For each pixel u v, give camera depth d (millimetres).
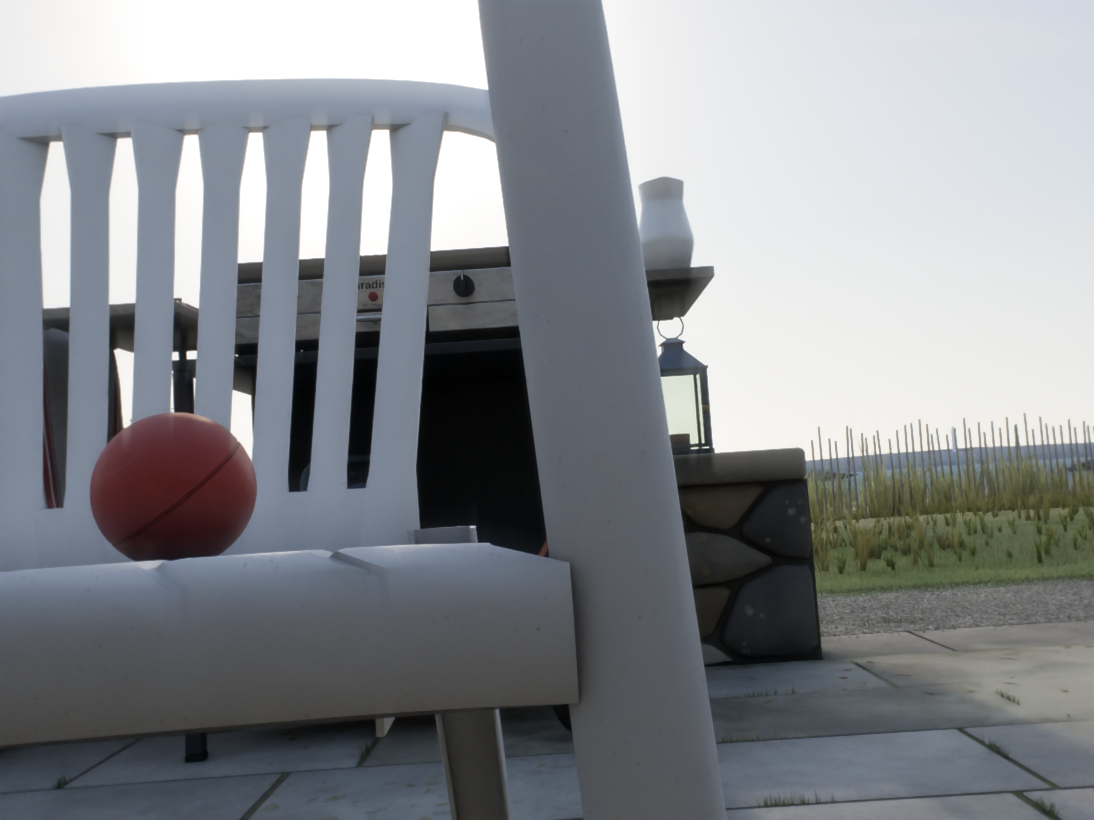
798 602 2460
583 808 326
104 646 318
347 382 752
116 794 1673
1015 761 1541
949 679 2131
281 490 720
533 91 365
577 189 358
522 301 352
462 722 698
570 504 339
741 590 2468
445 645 325
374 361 1941
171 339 765
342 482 723
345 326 767
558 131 362
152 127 825
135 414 738
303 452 2407
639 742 326
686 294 2113
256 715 321
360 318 1904
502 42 369
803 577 2465
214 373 753
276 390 749
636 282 356
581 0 375
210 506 455
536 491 2398
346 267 785
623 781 324
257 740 1987
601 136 364
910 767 1528
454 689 324
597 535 337
